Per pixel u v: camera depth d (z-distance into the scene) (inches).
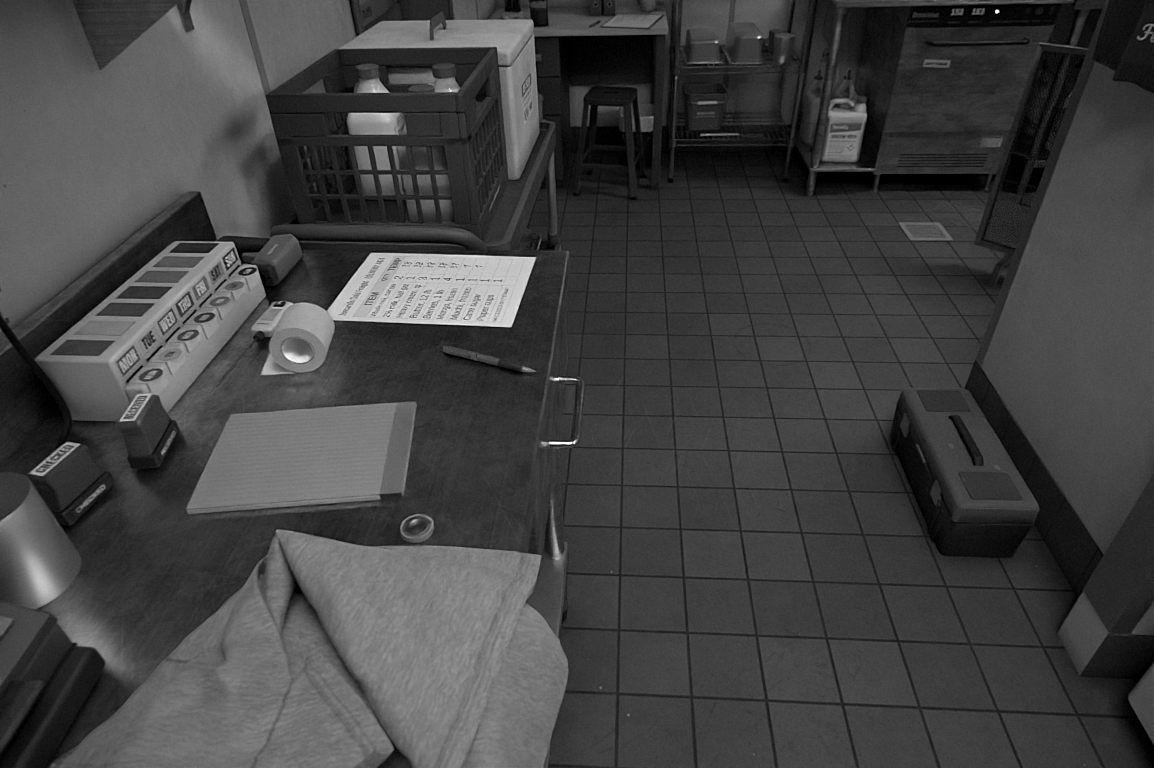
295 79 50.10
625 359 97.71
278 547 23.74
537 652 23.24
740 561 69.97
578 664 61.70
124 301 35.00
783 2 142.93
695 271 116.95
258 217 54.27
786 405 88.86
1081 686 58.85
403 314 39.96
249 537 27.29
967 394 78.28
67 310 34.43
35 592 24.57
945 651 61.70
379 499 28.63
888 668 60.59
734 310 107.00
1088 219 65.07
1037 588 66.52
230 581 25.66
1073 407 66.81
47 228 34.60
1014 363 77.11
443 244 51.20
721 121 145.58
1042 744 55.23
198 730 20.03
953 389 79.05
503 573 25.01
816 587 67.30
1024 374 75.14
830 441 83.38
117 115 39.19
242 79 51.73
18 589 24.17
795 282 113.15
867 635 63.14
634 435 85.20
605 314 107.13
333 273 44.11
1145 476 57.43
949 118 130.16
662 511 75.45
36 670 20.85
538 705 23.31
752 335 101.51
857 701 58.37
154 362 33.24
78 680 21.62
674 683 60.07
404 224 51.54
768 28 145.85
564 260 44.62
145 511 28.53
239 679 20.84
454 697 20.90
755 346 99.31
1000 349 80.05
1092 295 64.34
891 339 99.73
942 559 69.47
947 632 63.15
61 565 25.17
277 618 23.09
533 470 29.84
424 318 39.56
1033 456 72.95
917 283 111.82
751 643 62.83
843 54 147.79
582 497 77.39
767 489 77.56
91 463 28.48
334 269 44.53
